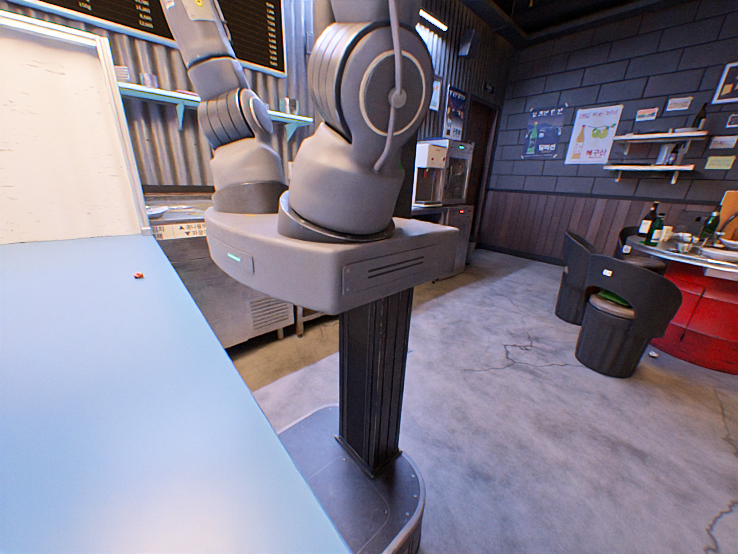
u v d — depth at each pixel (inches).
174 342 15.79
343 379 32.05
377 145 11.29
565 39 130.15
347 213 12.21
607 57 121.17
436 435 47.69
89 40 32.68
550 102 139.07
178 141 63.69
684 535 35.32
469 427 49.51
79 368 13.46
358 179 11.41
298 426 36.87
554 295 110.15
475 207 172.22
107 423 10.65
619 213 128.24
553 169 143.64
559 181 142.75
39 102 32.27
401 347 28.15
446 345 73.79
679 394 59.64
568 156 137.93
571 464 43.71
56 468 9.00
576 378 63.25
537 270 141.10
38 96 32.11
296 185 12.59
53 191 34.72
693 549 33.98
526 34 130.81
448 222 109.92
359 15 9.28
